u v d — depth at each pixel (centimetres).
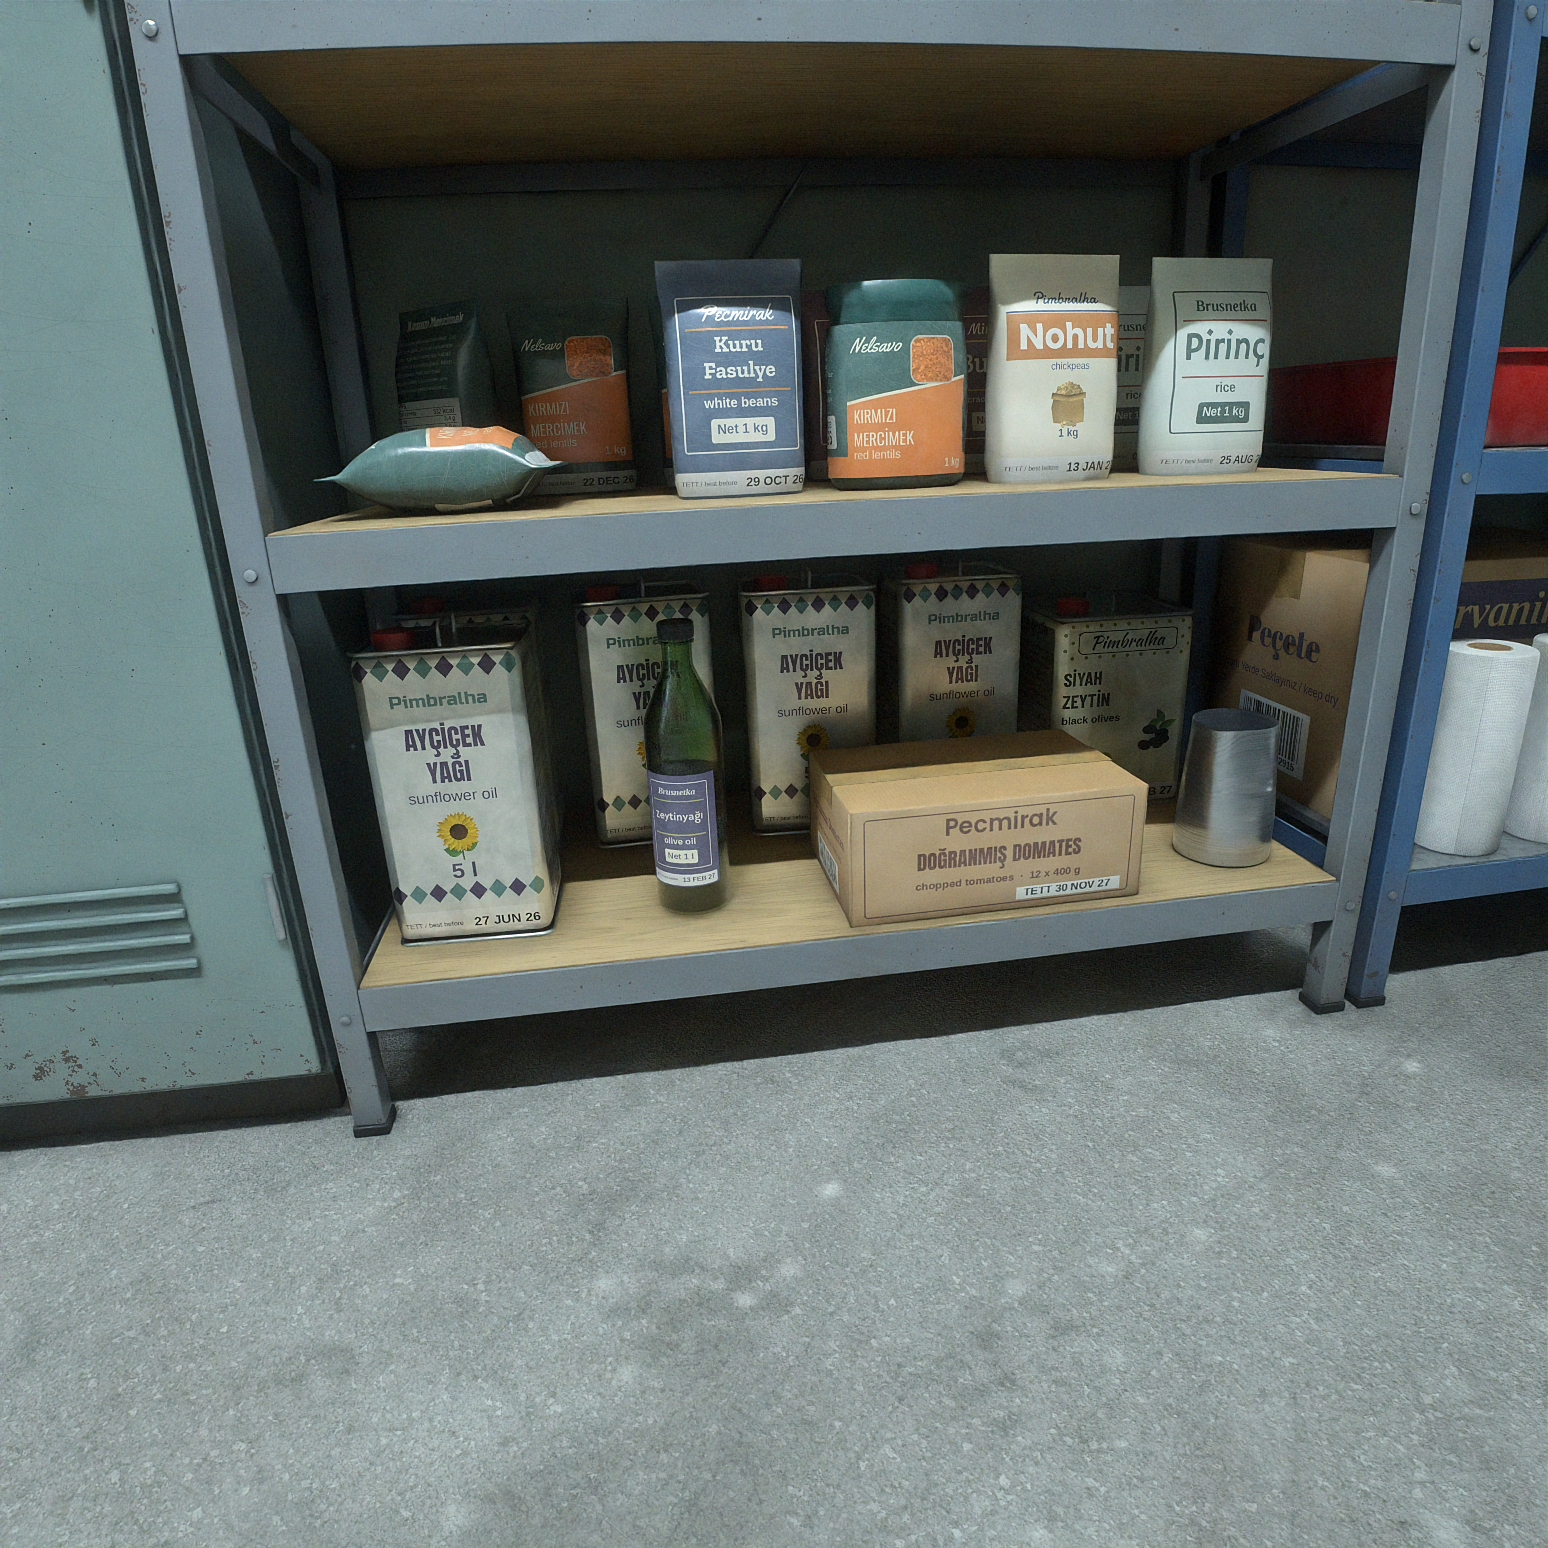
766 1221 80.3
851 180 110.0
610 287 111.2
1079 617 111.6
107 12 62.9
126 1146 91.8
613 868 109.9
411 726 87.4
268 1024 87.2
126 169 65.0
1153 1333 68.2
